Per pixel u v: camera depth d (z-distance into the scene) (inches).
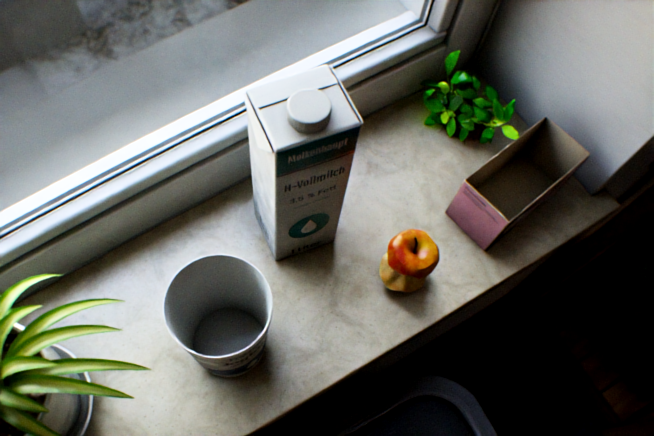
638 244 36.43
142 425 20.86
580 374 42.71
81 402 21.09
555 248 22.40
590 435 43.27
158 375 21.48
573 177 23.38
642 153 20.77
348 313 21.88
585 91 20.60
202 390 21.18
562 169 22.42
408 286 21.37
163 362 21.64
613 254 44.59
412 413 26.03
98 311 22.51
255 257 22.91
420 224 23.00
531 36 21.58
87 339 22.13
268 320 17.38
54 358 18.11
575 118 21.76
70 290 22.90
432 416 25.66
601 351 41.93
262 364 21.39
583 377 42.53
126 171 20.79
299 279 22.47
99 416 21.07
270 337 21.73
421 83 24.34
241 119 21.39
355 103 23.44
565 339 42.43
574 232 22.50
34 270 21.63
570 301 42.64
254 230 23.33
